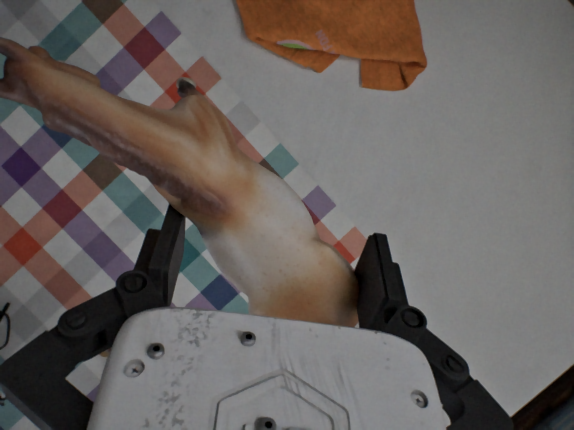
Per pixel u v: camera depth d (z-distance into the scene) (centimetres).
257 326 14.0
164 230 18.0
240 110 59.7
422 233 62.1
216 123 19.4
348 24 56.9
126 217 61.0
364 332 14.6
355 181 61.1
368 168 61.0
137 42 58.5
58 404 13.3
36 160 59.9
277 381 12.7
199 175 17.4
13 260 61.3
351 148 60.6
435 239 62.2
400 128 60.5
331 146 60.5
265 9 57.2
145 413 11.5
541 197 61.9
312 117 60.1
